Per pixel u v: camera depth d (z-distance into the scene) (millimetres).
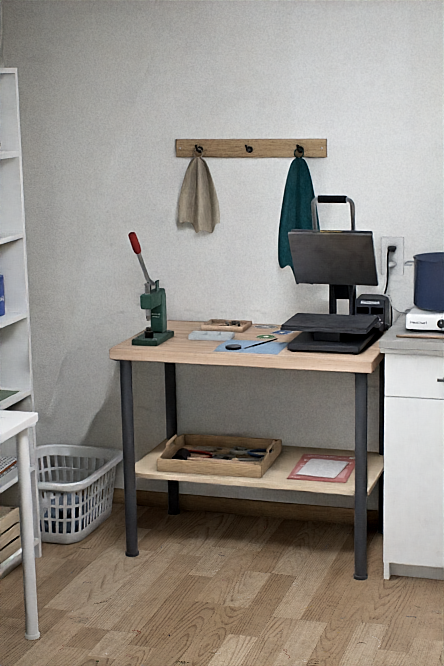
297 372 4948
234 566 4594
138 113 4933
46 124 5058
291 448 4937
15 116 4386
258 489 5096
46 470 5233
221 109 4830
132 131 4955
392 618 4134
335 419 4940
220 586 4417
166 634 4047
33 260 5194
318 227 4749
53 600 4326
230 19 4750
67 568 4604
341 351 4376
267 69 4746
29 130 5085
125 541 4860
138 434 5208
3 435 3708
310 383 4941
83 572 4564
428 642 3956
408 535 4373
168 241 5001
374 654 3881
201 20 4784
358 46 4628
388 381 4286
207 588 4402
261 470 4575
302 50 4692
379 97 4642
